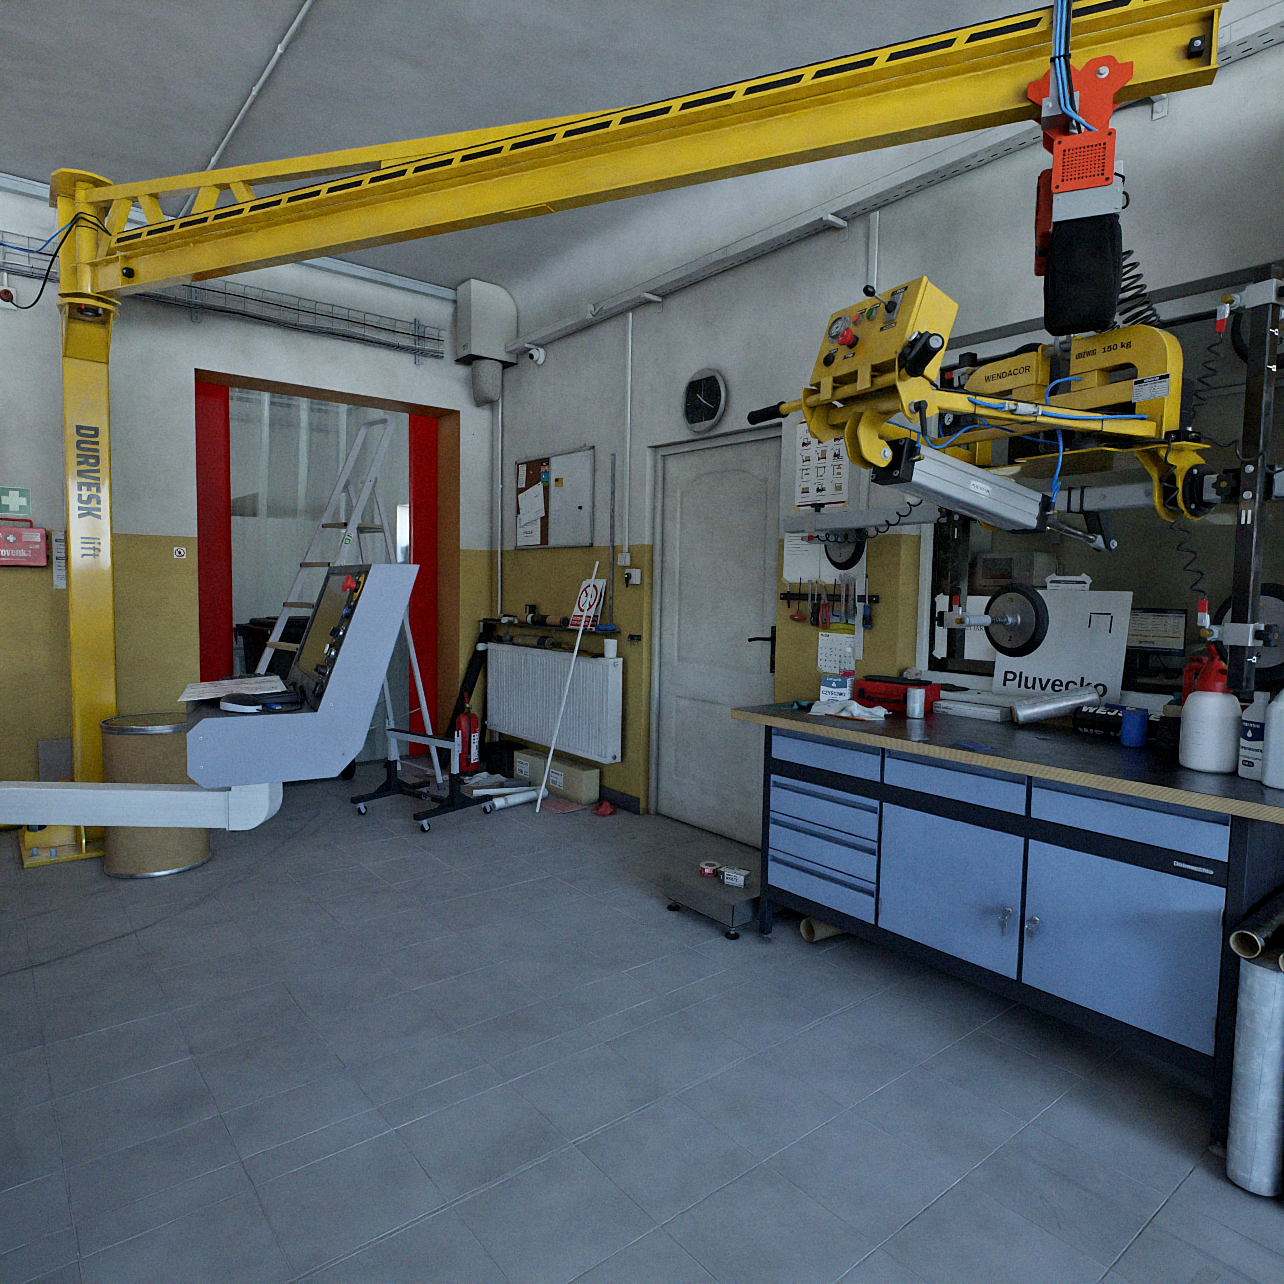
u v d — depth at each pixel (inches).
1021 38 80.62
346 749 71.69
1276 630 69.69
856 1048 92.38
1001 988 91.75
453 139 110.91
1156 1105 83.10
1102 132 73.37
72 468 151.02
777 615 151.21
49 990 101.87
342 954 113.10
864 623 134.84
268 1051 89.64
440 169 108.80
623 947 116.95
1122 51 79.87
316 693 71.74
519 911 129.06
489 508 231.81
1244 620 71.04
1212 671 83.91
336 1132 76.73
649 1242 64.59
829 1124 79.20
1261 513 70.41
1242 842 73.80
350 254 195.95
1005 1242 65.27
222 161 153.18
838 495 139.83
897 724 109.64
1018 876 89.80
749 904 121.37
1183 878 77.51
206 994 101.61
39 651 169.48
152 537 180.79
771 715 115.29
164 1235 64.39
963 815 94.68
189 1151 73.83
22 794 79.08
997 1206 69.07
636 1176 71.76
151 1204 67.53
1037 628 97.44
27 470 166.32
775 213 148.78
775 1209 68.26
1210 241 97.36
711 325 162.25
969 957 94.53
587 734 190.16
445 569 234.04
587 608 193.08
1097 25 78.57
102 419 153.41
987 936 92.77
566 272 197.73
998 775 92.17
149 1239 63.98
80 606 153.15
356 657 71.56
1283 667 75.35
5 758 167.12
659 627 182.00
